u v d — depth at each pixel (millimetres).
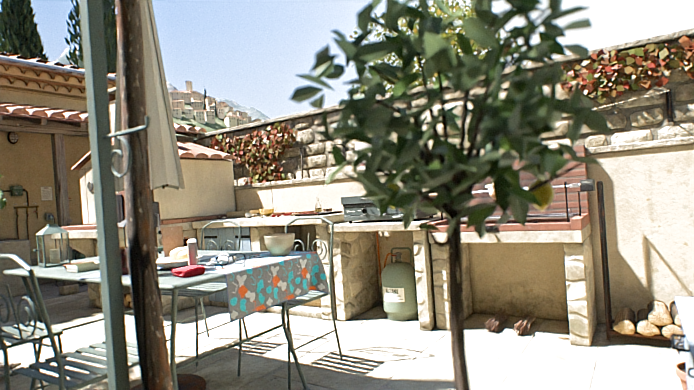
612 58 4032
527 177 3241
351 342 3078
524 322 3026
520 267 3384
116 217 1174
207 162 4809
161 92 2380
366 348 2935
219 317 4035
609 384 2176
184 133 7530
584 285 2682
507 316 3356
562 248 3214
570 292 2726
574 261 2706
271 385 2451
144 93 1251
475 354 2694
